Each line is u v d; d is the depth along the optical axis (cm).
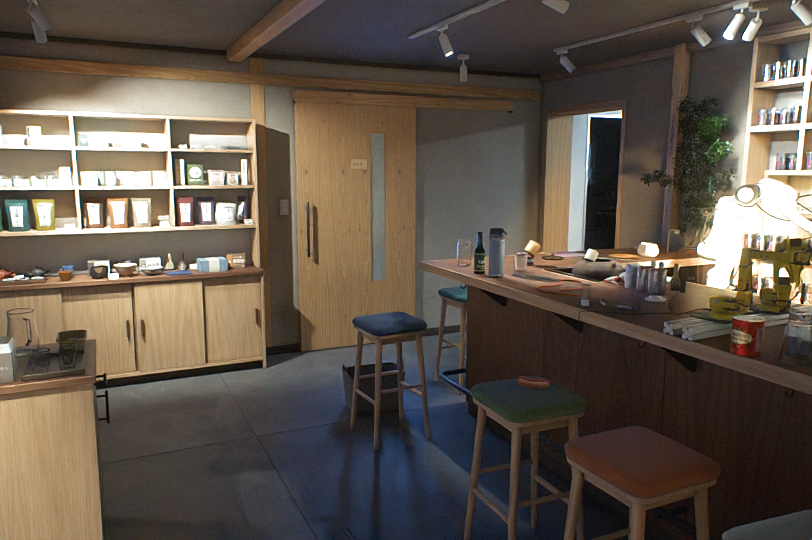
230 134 493.5
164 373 470.9
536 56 504.0
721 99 437.0
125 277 450.0
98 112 455.2
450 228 587.0
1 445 219.1
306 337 538.5
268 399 430.3
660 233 490.8
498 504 297.6
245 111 496.8
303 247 526.6
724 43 427.5
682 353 240.3
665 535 265.8
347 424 388.8
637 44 456.4
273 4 345.2
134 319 456.2
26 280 425.8
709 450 241.7
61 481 228.5
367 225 547.6
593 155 989.5
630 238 518.7
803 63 384.3
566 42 448.0
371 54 495.7
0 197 437.2
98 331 445.5
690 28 405.1
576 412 237.4
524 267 356.5
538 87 605.6
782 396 214.3
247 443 362.3
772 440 218.6
